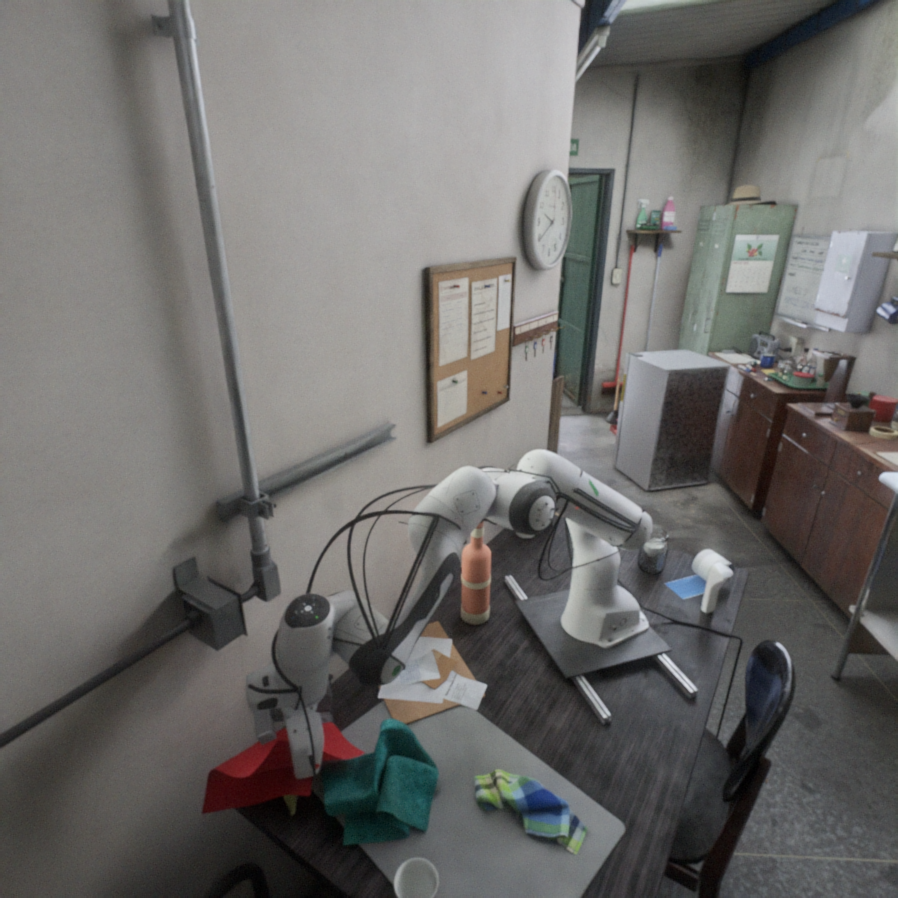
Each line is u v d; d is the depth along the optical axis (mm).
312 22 959
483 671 1359
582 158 4445
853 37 3194
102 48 713
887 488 2311
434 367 1476
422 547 954
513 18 1452
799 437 2942
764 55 4064
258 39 884
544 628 1462
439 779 1097
